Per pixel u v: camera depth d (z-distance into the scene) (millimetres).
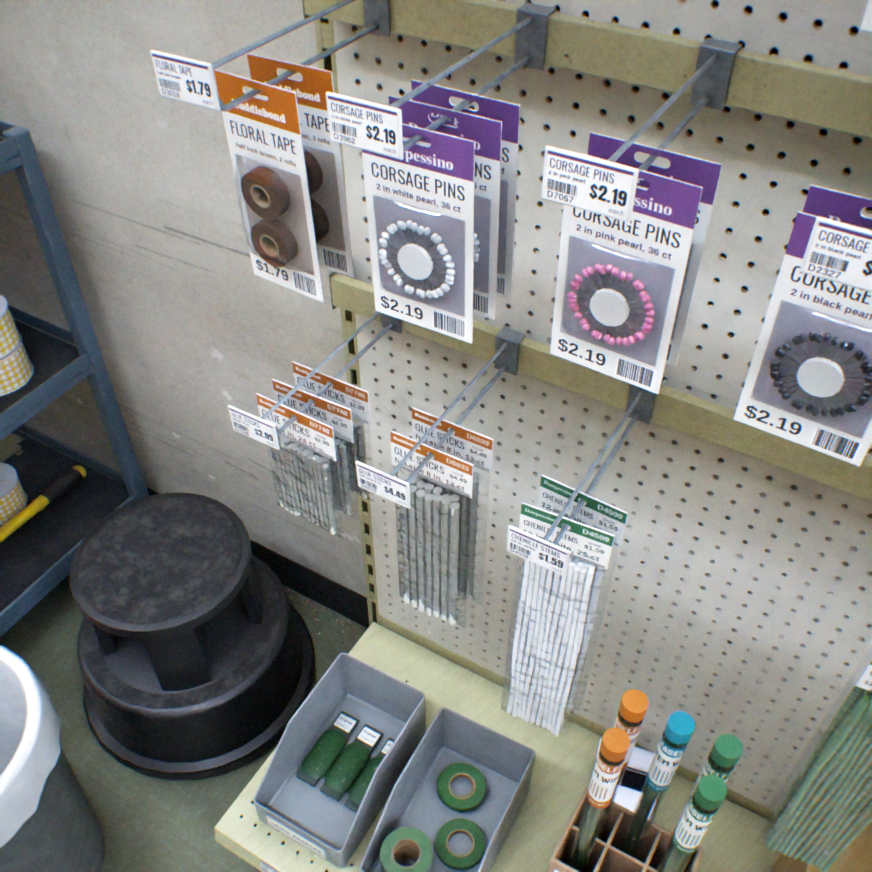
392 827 1249
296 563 1684
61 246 1338
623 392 868
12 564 1618
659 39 641
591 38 667
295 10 918
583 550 779
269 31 952
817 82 603
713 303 861
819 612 972
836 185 682
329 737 1352
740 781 1255
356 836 1226
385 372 1104
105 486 1759
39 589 1569
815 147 672
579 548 780
